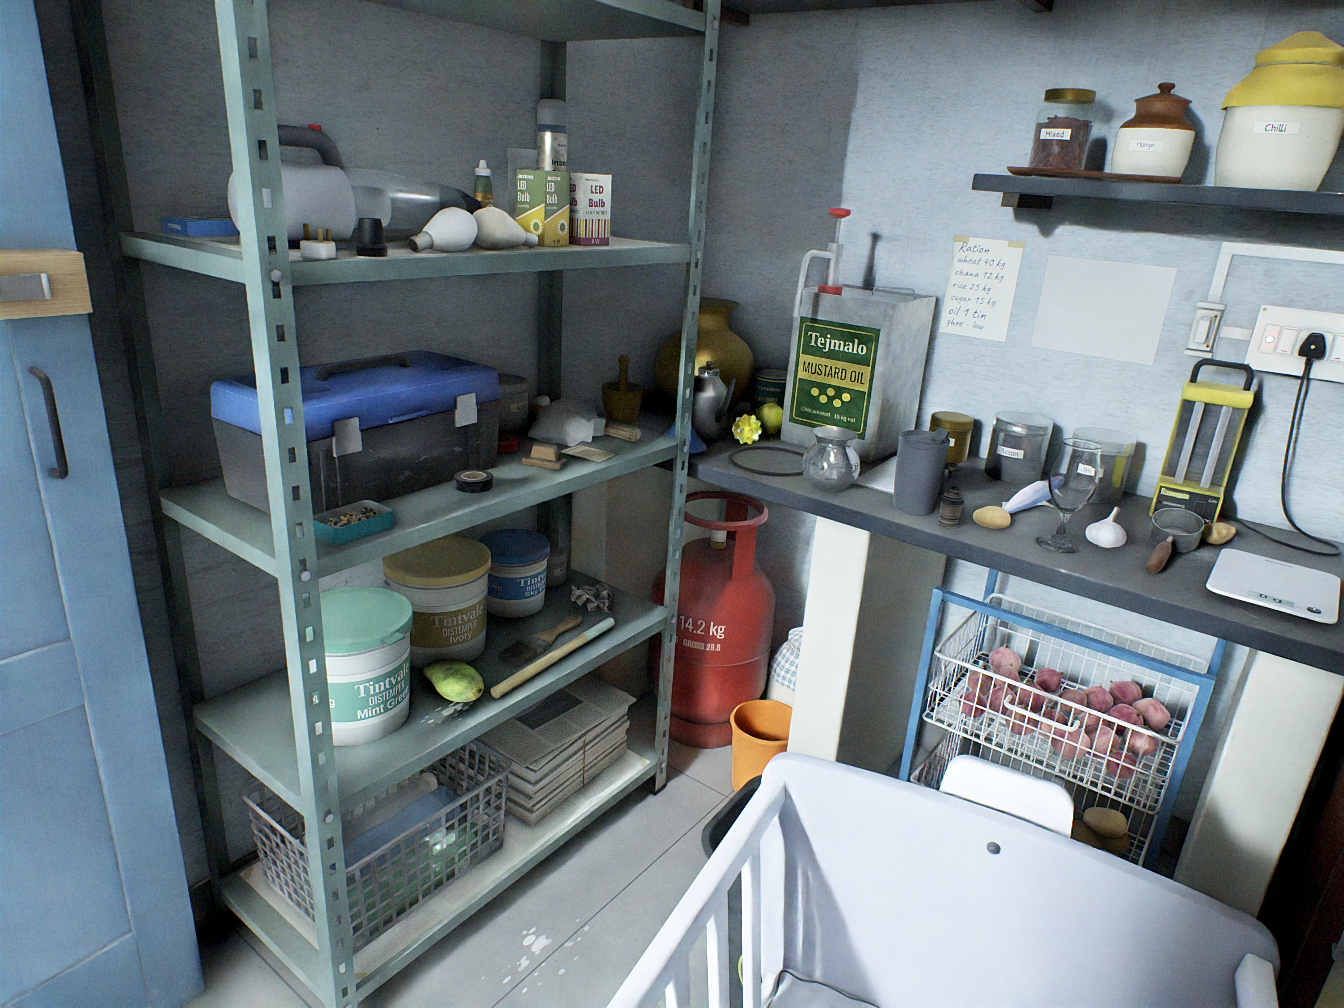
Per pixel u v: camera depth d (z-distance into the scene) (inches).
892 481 69.79
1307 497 64.45
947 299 76.92
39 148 39.25
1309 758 50.94
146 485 52.58
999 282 73.90
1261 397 64.66
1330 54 52.63
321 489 49.00
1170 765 58.66
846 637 68.45
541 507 80.67
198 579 56.73
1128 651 57.73
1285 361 62.27
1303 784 51.46
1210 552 60.18
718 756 86.07
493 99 65.30
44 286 38.65
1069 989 34.91
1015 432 70.53
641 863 72.11
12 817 46.08
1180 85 62.98
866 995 39.90
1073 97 61.75
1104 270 68.87
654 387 90.62
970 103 71.85
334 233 45.29
